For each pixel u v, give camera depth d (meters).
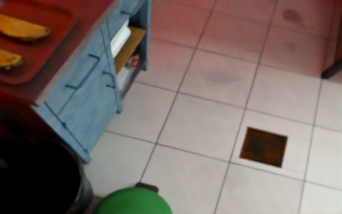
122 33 1.192
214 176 1.433
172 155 1.462
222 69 1.703
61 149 0.942
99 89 1.047
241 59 1.747
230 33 1.821
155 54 1.711
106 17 0.760
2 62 0.630
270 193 1.419
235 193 1.406
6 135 1.101
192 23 1.832
